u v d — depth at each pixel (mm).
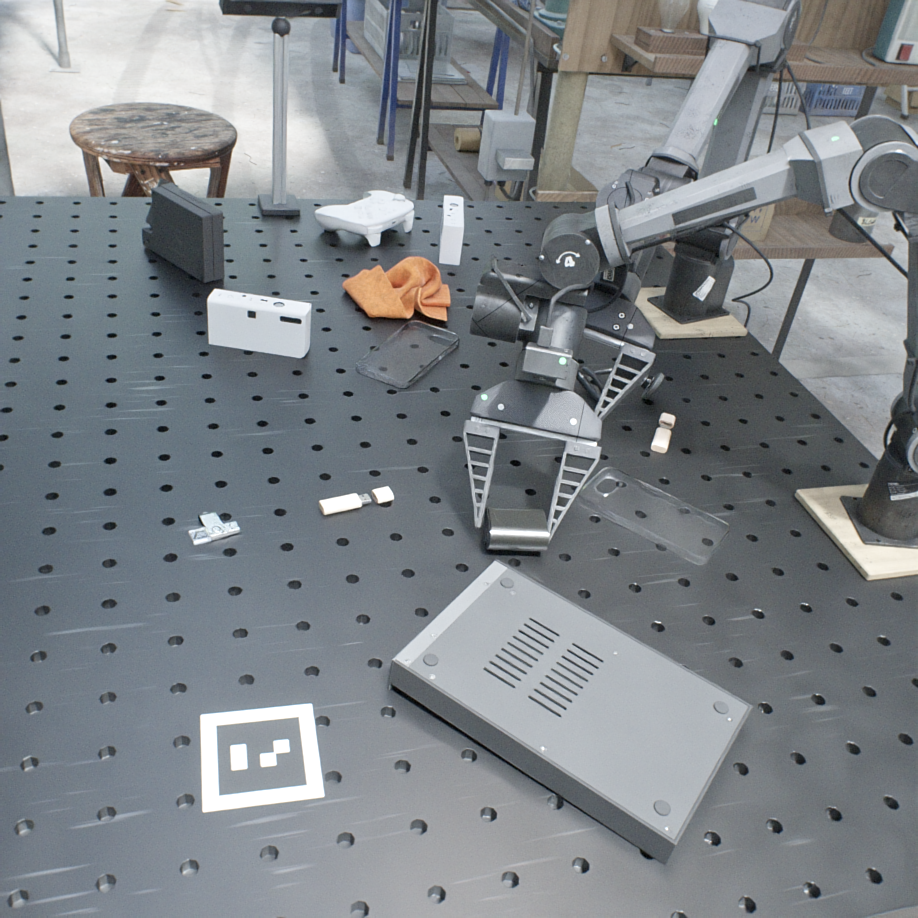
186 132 2102
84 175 3392
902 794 759
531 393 934
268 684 773
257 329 1166
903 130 843
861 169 792
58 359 1120
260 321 1159
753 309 3154
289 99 4373
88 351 1138
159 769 699
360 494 982
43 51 4517
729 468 1099
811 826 726
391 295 1292
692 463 1099
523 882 662
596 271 886
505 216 1632
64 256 1325
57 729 716
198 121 2169
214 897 628
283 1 1352
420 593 877
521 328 935
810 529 1024
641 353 987
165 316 1226
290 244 1442
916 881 698
